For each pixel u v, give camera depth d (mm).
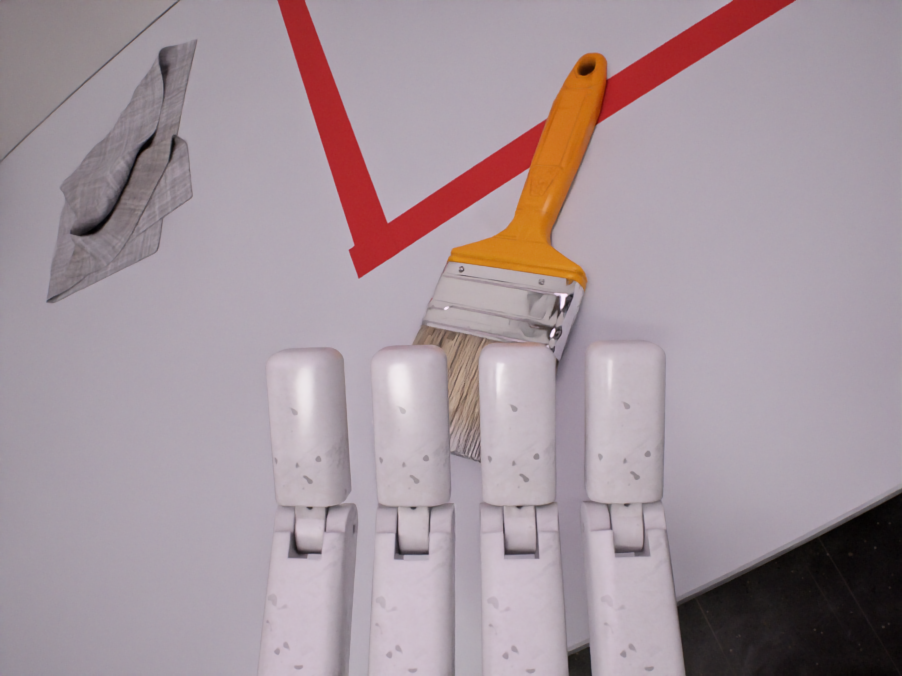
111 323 466
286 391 113
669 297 278
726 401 250
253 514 335
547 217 309
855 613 779
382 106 420
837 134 271
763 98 295
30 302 542
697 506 240
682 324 271
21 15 606
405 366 111
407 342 333
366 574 291
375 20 466
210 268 435
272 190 438
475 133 371
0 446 476
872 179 256
